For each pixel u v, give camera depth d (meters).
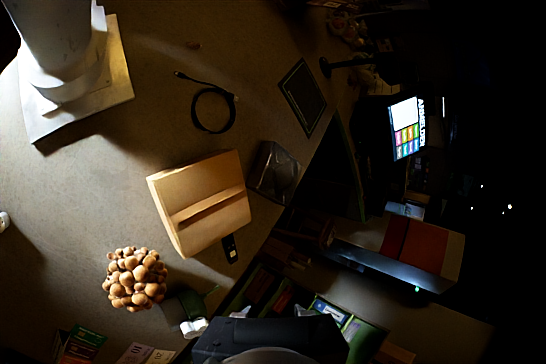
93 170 0.260
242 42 0.345
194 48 0.289
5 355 0.131
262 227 0.498
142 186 0.313
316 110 0.537
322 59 0.511
